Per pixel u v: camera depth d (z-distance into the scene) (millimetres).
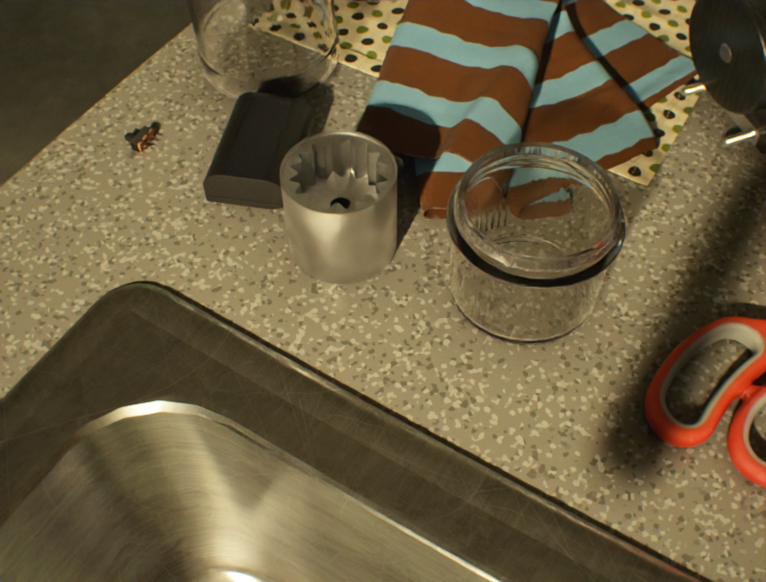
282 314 419
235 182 440
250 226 447
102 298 419
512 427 389
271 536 461
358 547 404
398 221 449
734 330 405
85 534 418
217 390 395
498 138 445
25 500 369
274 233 445
